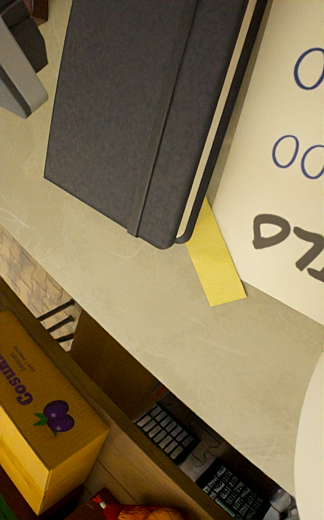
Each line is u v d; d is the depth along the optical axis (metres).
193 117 0.112
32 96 0.065
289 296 0.119
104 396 0.512
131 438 0.464
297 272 0.115
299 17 0.094
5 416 0.456
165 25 0.110
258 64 0.107
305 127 0.102
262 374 0.133
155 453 0.454
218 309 0.140
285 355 0.124
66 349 1.964
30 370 0.526
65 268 0.205
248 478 1.285
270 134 0.110
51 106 0.182
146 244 0.158
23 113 0.067
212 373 0.149
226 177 0.125
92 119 0.143
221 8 0.096
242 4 0.092
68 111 0.152
